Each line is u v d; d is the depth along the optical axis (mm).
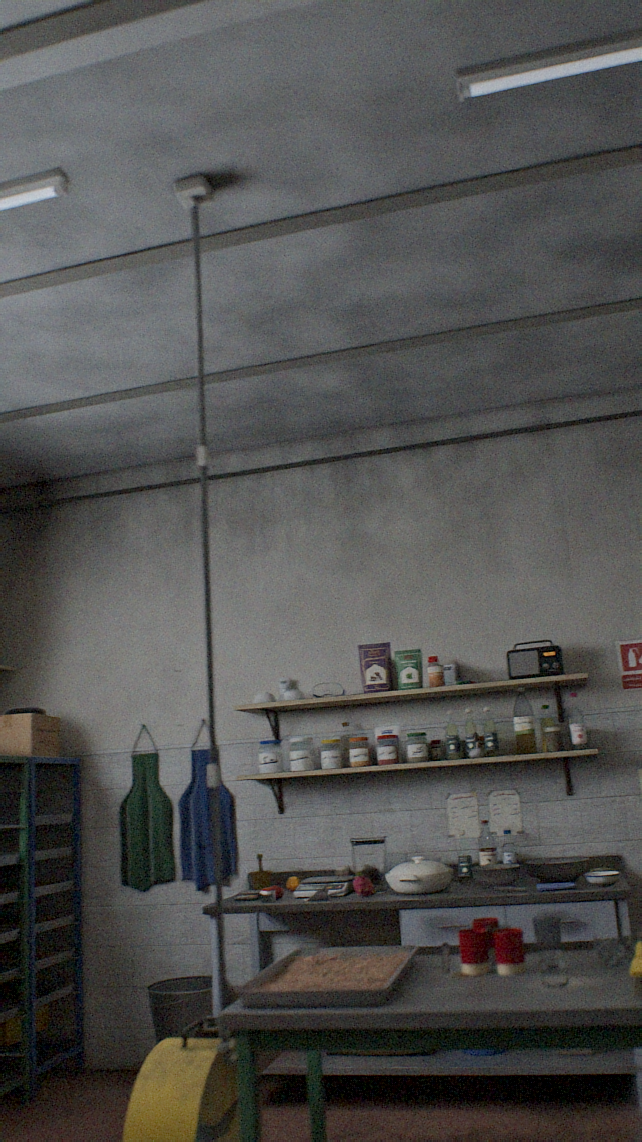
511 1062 3558
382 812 4429
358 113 2576
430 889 3816
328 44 2320
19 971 4216
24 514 5330
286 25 2251
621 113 2632
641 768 4172
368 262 3333
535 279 3517
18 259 3158
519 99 2556
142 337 3764
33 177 2722
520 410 4700
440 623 4562
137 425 4646
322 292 3516
